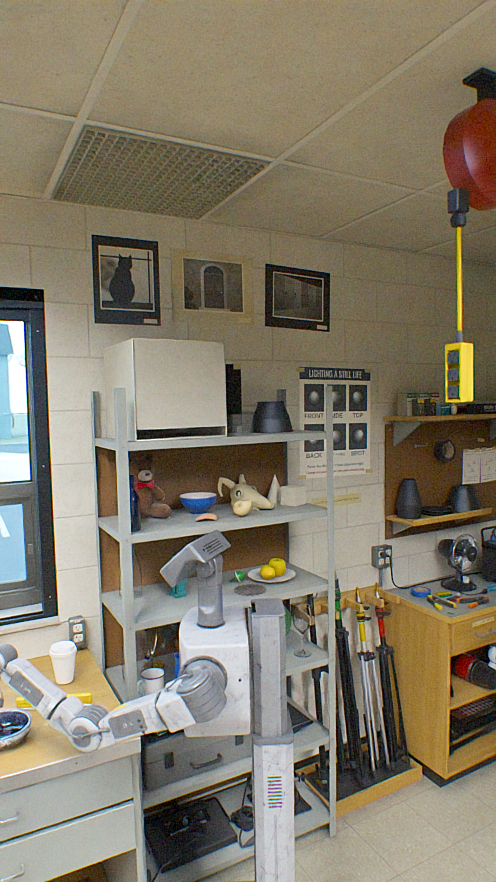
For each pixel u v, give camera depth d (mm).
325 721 2754
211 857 2103
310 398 2618
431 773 2650
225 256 2387
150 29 1111
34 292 2041
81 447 2142
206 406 1987
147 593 2175
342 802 2439
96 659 2204
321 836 2324
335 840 2299
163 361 1899
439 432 2999
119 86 1314
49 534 2112
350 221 2367
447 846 2242
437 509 2872
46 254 2050
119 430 1821
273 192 2022
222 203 2112
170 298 2283
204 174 1814
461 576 2892
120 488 1831
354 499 2768
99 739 1381
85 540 2164
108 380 2108
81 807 1512
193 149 1635
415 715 2719
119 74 1265
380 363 2814
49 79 1274
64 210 2072
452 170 1274
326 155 1722
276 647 1511
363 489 2798
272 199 2092
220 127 1530
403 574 2952
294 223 2381
